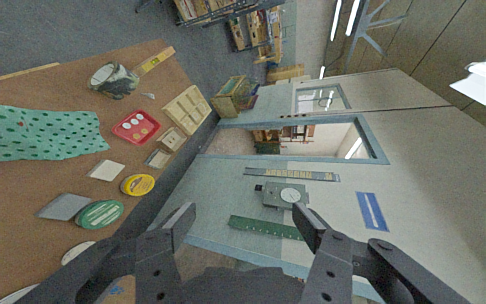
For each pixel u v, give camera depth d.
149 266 0.050
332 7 4.565
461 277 0.724
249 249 1.030
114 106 0.419
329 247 0.065
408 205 0.994
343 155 4.137
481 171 1.037
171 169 1.581
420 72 1.956
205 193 1.482
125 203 0.453
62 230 0.330
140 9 1.165
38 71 0.294
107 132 0.405
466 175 1.041
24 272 0.285
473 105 1.364
